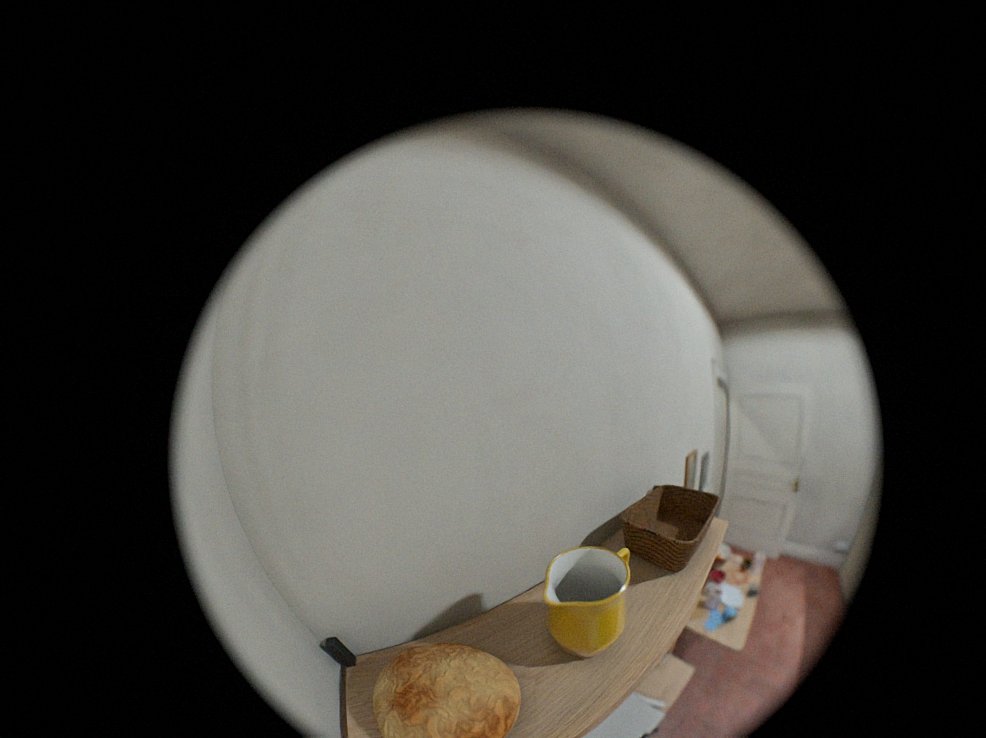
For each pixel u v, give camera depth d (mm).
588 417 382
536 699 146
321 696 80
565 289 318
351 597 192
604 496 441
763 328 1104
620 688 140
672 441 645
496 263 242
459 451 263
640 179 272
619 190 357
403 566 234
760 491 1470
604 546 431
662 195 320
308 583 158
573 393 355
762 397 1299
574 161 245
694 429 820
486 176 177
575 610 170
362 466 199
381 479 213
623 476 475
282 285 92
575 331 342
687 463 761
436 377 233
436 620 264
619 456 454
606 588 250
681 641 1040
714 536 349
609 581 237
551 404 332
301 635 125
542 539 359
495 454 291
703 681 634
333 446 178
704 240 504
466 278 225
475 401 265
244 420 104
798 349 837
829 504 753
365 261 147
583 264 336
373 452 205
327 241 104
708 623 653
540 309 297
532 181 227
